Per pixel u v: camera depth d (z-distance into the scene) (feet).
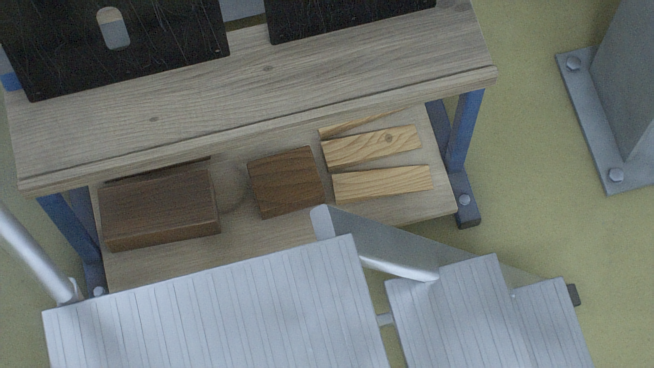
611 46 6.508
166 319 4.010
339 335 3.981
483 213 6.735
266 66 5.425
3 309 6.559
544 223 6.708
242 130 5.256
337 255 4.087
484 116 6.963
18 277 6.627
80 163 5.256
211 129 5.310
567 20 7.197
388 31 5.486
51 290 3.847
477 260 4.926
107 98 5.374
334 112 5.284
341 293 4.036
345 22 5.453
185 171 6.644
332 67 5.419
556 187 6.789
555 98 7.001
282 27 5.367
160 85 5.396
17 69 5.147
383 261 4.428
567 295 5.706
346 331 3.981
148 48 5.252
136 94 5.380
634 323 6.483
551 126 6.933
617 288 6.559
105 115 5.343
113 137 5.301
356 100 5.304
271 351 3.963
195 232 6.387
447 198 6.563
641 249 6.642
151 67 5.369
